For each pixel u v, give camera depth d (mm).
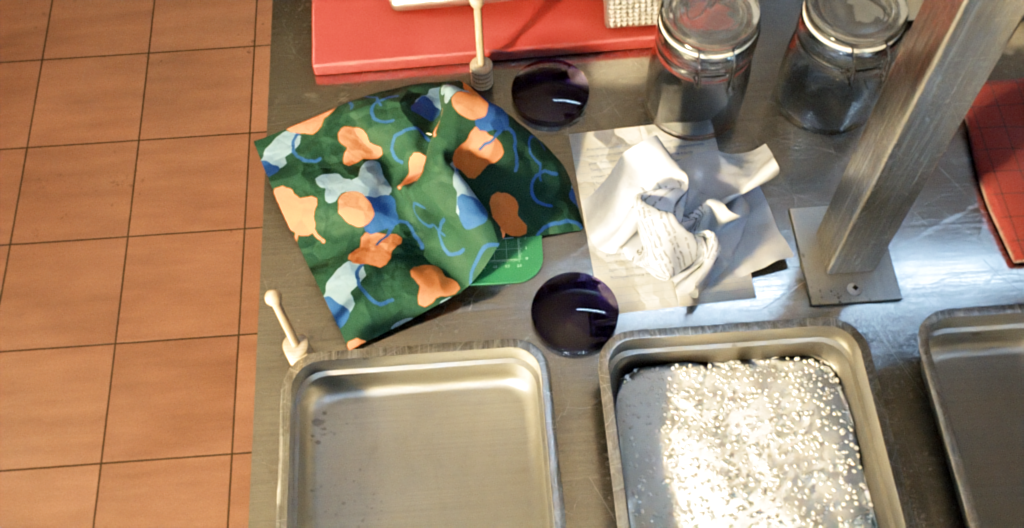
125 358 1751
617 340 811
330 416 836
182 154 1942
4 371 1747
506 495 801
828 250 865
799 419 799
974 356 843
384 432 828
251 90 2007
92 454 1674
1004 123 936
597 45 992
